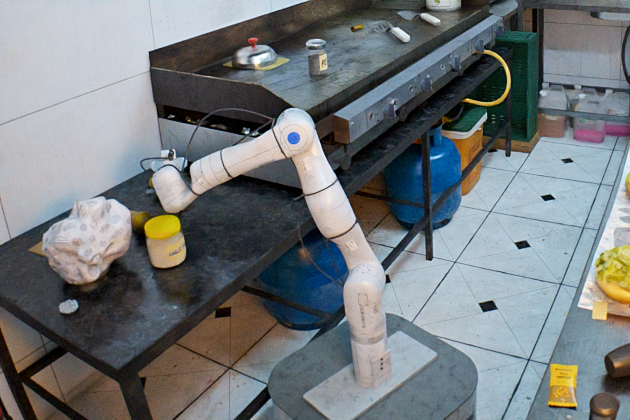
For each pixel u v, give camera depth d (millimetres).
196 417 1688
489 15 3188
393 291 2337
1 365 1466
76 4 1759
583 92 4100
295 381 1497
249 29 2475
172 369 1893
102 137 1861
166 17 2093
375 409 1400
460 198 2821
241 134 1900
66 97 1737
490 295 2287
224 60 2344
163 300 1333
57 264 1321
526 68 3636
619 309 936
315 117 1823
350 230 1412
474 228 2774
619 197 1290
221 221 1694
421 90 2317
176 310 1299
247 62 2203
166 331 1226
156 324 1247
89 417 1636
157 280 1409
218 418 1690
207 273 1445
